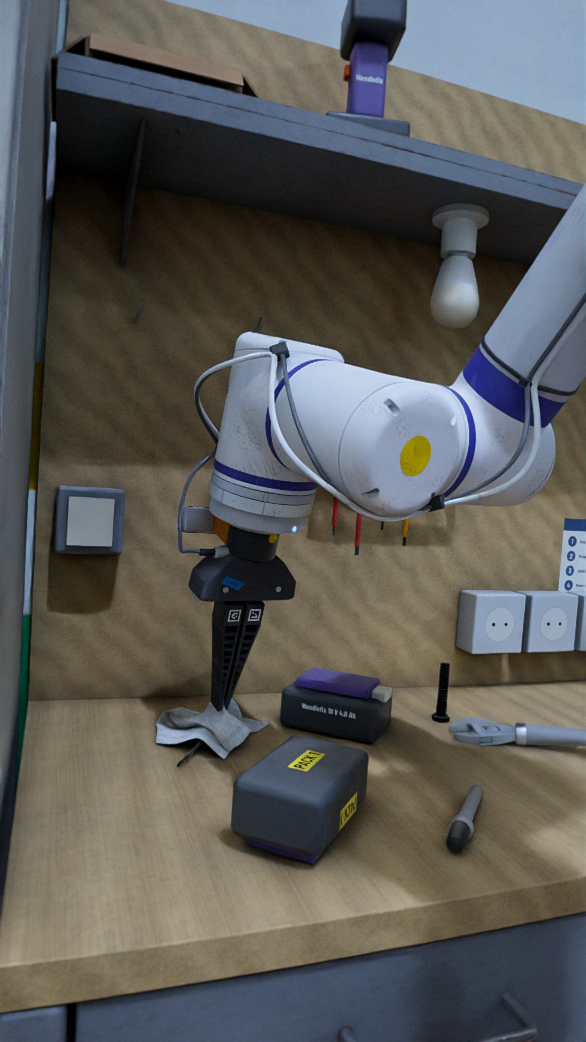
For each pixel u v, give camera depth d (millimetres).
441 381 952
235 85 659
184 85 637
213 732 687
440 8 934
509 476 581
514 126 964
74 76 605
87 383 800
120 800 573
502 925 477
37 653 802
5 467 446
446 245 815
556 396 537
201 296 837
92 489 773
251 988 422
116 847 499
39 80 530
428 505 527
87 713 776
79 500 759
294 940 424
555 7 995
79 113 643
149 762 655
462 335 958
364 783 564
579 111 1020
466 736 764
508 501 618
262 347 576
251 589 661
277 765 528
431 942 467
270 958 420
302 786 494
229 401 609
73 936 397
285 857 502
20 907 420
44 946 386
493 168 751
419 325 935
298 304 877
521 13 977
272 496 604
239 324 854
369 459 467
